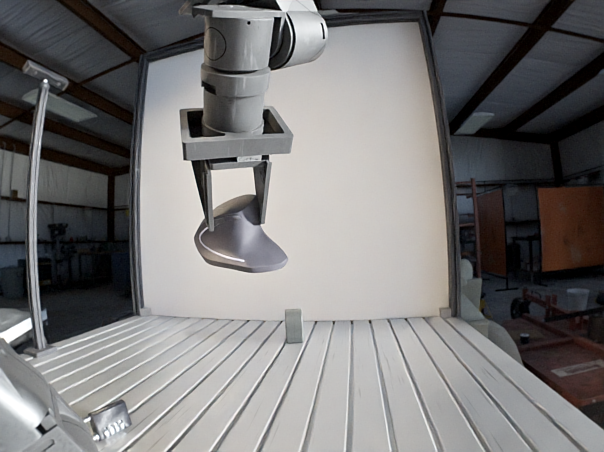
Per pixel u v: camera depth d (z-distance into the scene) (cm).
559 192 458.1
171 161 100.0
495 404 36.4
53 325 331.0
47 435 9.5
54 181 674.3
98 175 843.4
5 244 526.1
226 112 24.6
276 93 95.3
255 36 20.9
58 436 9.9
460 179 743.8
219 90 23.1
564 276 497.7
